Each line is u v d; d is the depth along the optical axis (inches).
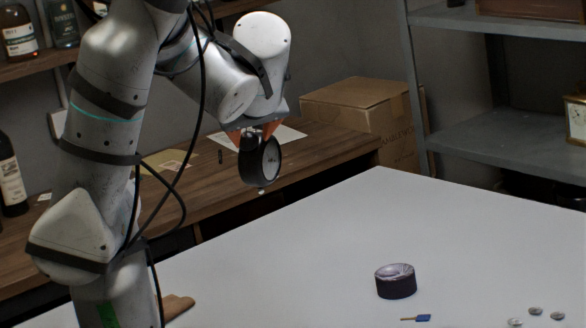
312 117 135.49
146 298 64.64
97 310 63.35
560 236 87.27
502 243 87.96
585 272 80.45
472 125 119.32
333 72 142.38
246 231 100.49
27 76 118.38
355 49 143.83
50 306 113.99
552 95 117.78
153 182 117.44
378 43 140.59
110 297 63.09
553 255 84.16
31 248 59.34
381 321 78.74
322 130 124.84
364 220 97.95
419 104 115.65
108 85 56.19
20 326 89.10
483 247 87.87
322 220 99.76
